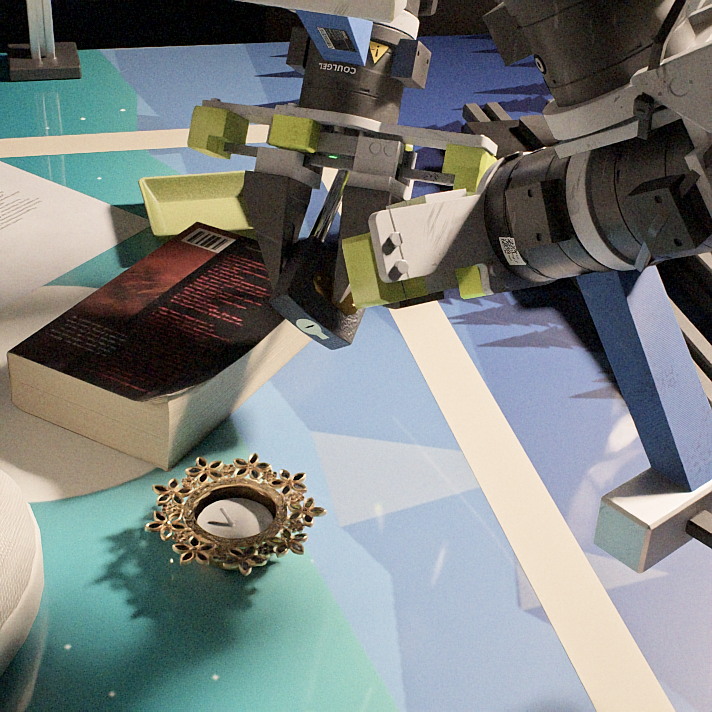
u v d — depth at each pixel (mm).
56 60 1080
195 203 891
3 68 1090
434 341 769
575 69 438
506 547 620
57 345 677
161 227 851
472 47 1199
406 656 557
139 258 833
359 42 623
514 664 557
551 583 600
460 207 511
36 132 986
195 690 534
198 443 673
